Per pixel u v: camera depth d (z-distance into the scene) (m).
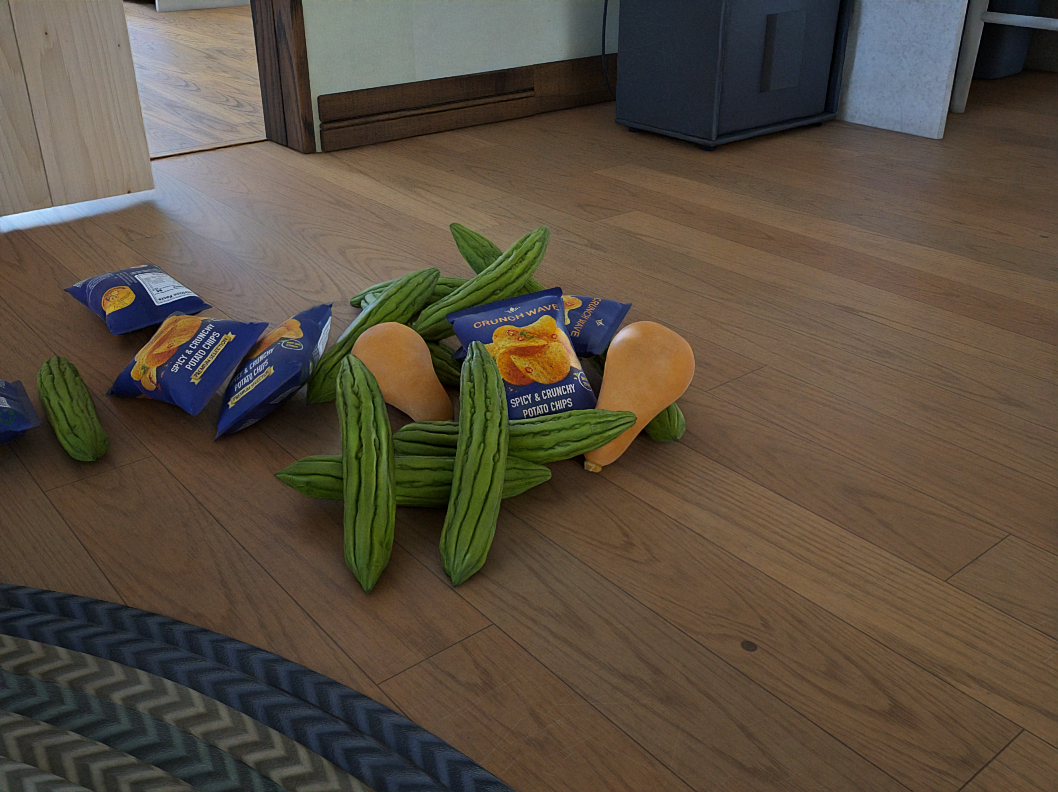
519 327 0.818
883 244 1.246
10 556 0.684
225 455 0.801
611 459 0.771
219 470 0.781
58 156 1.328
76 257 1.210
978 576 0.663
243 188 1.469
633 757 0.528
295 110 1.620
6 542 0.698
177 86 2.158
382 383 0.834
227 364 0.832
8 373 0.932
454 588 0.653
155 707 0.553
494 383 0.727
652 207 1.383
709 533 0.706
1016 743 0.536
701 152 1.650
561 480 0.767
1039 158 1.612
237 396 0.821
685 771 0.520
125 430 0.837
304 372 0.812
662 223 1.321
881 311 1.058
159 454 0.802
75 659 0.587
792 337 1.000
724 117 1.638
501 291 0.945
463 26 1.745
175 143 1.711
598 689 0.572
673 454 0.801
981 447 0.810
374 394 0.719
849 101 1.831
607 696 0.567
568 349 0.814
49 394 0.822
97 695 0.564
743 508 0.733
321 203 1.403
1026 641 0.607
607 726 0.547
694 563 0.675
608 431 0.737
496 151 1.658
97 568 0.672
